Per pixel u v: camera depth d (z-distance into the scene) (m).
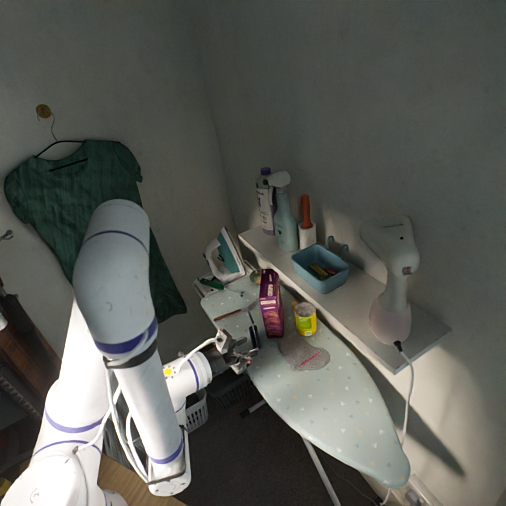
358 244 0.964
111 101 1.295
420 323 0.804
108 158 1.299
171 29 1.289
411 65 0.616
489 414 0.788
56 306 1.542
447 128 0.604
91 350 0.719
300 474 1.645
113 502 0.874
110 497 0.881
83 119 1.275
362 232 0.717
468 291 0.702
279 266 1.070
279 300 1.278
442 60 0.566
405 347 0.757
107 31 1.195
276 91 1.014
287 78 0.944
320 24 0.763
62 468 0.753
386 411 0.990
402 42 0.614
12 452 1.315
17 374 1.245
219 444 1.824
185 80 1.393
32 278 1.436
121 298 0.507
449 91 0.576
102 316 0.509
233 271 1.615
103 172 1.313
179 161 1.532
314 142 0.954
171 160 1.512
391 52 0.640
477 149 0.574
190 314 1.959
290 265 1.065
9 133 1.185
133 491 0.949
